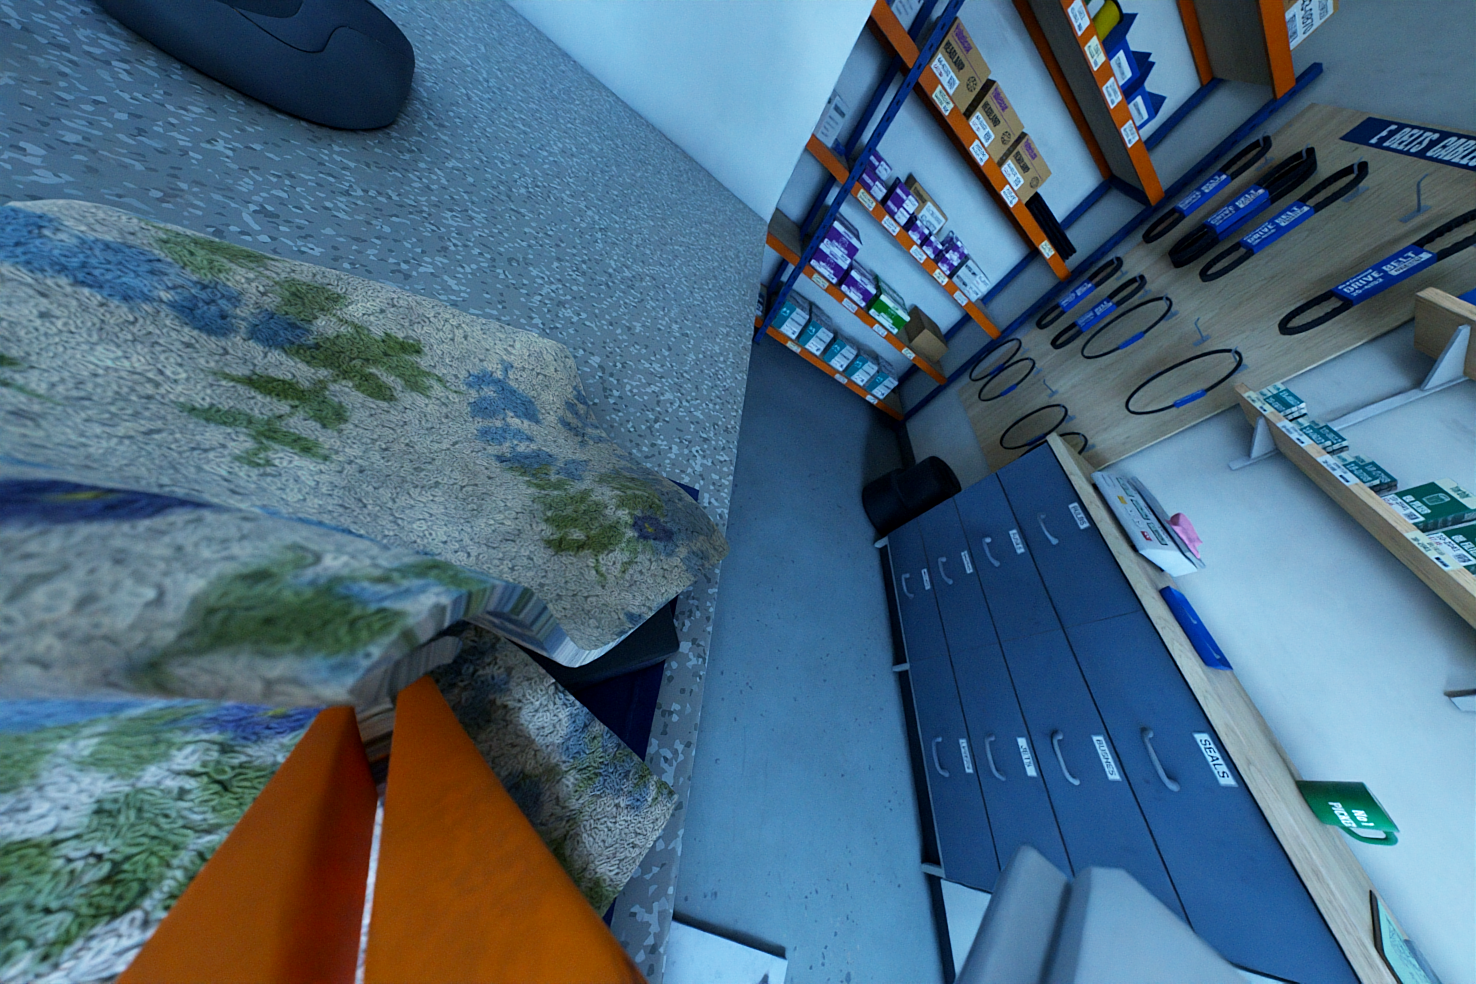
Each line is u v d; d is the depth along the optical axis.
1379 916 0.638
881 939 0.967
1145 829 0.762
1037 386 1.770
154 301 0.069
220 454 0.065
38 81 0.106
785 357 2.205
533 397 0.129
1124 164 1.601
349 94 0.152
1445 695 0.756
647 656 0.105
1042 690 0.998
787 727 1.094
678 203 0.313
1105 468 1.425
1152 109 1.368
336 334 0.092
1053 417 1.650
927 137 1.684
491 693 0.075
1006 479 1.299
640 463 0.153
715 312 0.264
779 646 1.212
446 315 0.111
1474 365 0.807
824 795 1.061
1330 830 0.757
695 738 0.125
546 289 0.181
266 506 0.062
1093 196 1.832
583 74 0.324
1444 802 0.725
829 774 1.101
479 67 0.237
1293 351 1.084
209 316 0.075
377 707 0.055
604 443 0.149
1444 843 0.713
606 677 0.102
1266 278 1.189
